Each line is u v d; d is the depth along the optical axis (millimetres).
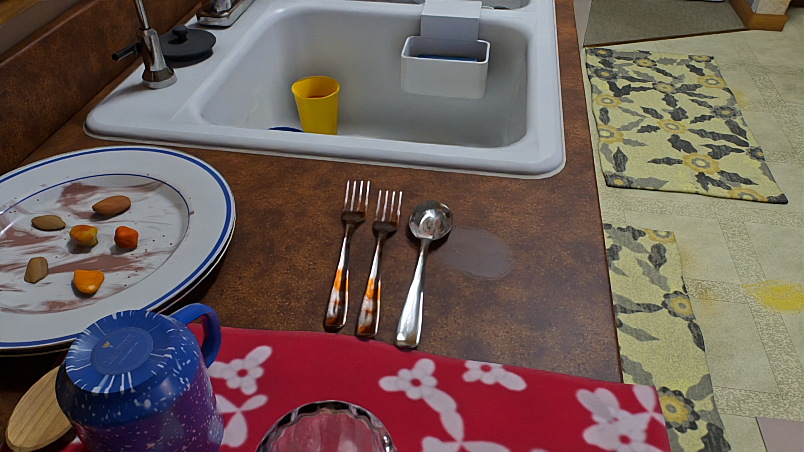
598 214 602
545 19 943
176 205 585
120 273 519
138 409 332
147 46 741
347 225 572
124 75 822
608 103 2588
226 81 821
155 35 741
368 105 1068
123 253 538
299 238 573
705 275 1828
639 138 2388
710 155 2301
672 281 1789
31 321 461
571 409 427
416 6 981
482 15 955
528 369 453
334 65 1033
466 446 409
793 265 1862
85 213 580
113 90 768
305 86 1012
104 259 532
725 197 2106
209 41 837
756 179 2177
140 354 347
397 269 543
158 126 701
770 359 1594
